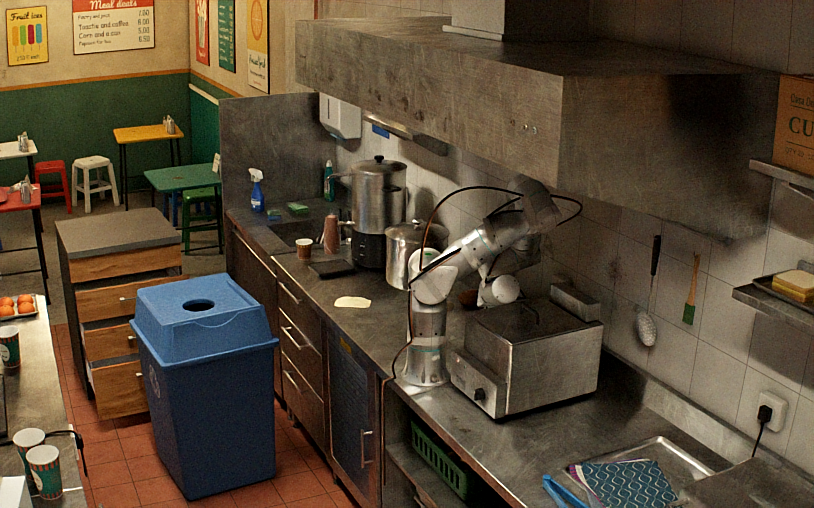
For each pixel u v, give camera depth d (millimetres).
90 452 3792
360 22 2906
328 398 3478
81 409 4167
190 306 3741
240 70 6349
